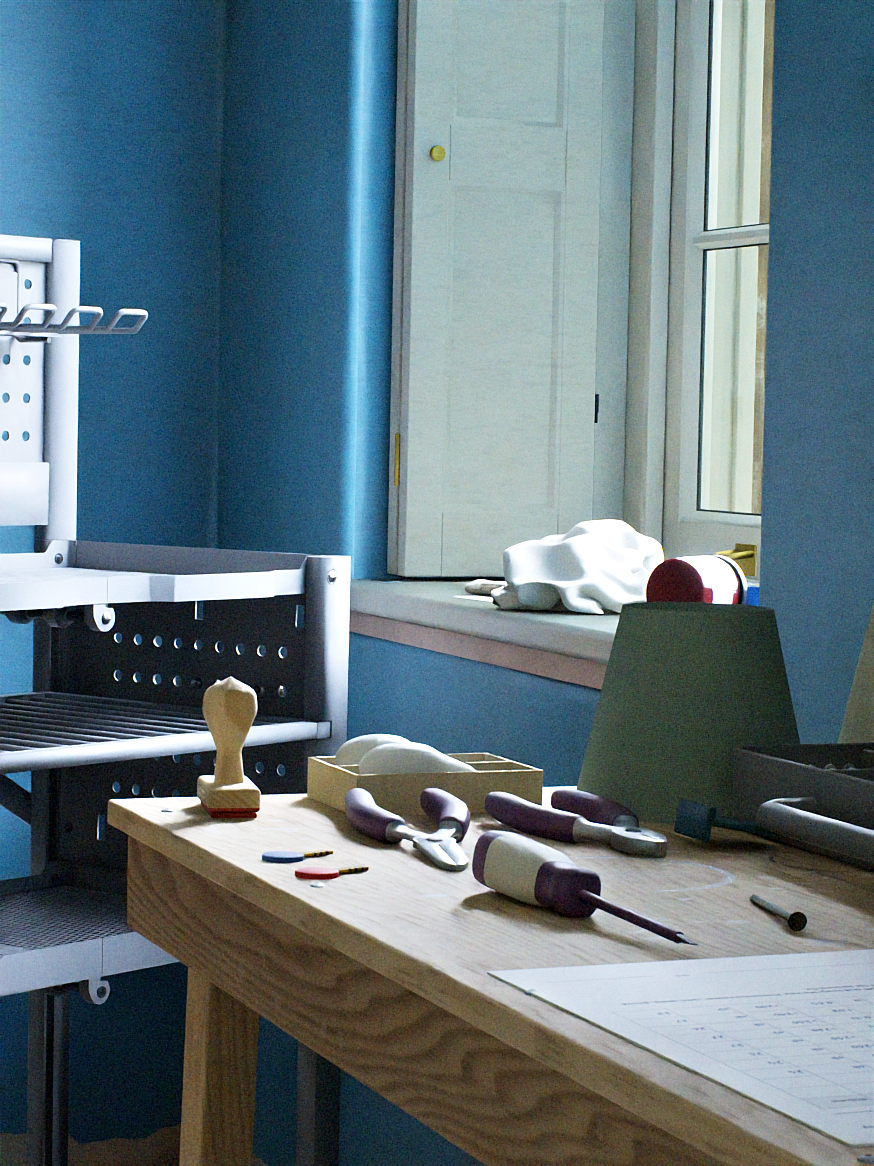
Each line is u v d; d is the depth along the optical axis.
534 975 1.183
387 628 3.214
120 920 3.037
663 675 1.666
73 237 3.737
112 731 2.909
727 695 1.660
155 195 3.773
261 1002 1.453
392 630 3.199
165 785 3.171
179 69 3.774
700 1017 1.106
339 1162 3.364
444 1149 3.046
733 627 1.669
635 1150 1.036
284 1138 3.558
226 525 3.785
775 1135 0.929
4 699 3.169
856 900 1.394
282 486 3.562
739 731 1.659
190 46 3.777
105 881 3.217
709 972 1.197
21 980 2.691
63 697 3.198
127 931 2.976
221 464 3.806
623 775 1.669
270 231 3.607
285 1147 3.554
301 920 1.361
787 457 2.327
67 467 3.227
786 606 2.329
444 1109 1.214
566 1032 1.079
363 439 3.356
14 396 3.174
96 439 3.765
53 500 3.213
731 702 1.660
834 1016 1.113
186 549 3.123
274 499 3.592
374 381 3.357
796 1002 1.138
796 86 2.311
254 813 1.636
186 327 3.799
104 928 2.988
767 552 2.359
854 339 2.224
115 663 3.214
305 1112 3.002
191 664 3.141
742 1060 1.033
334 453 3.377
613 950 1.249
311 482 3.457
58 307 3.204
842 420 2.242
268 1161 3.619
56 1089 3.264
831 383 2.258
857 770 1.560
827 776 1.522
